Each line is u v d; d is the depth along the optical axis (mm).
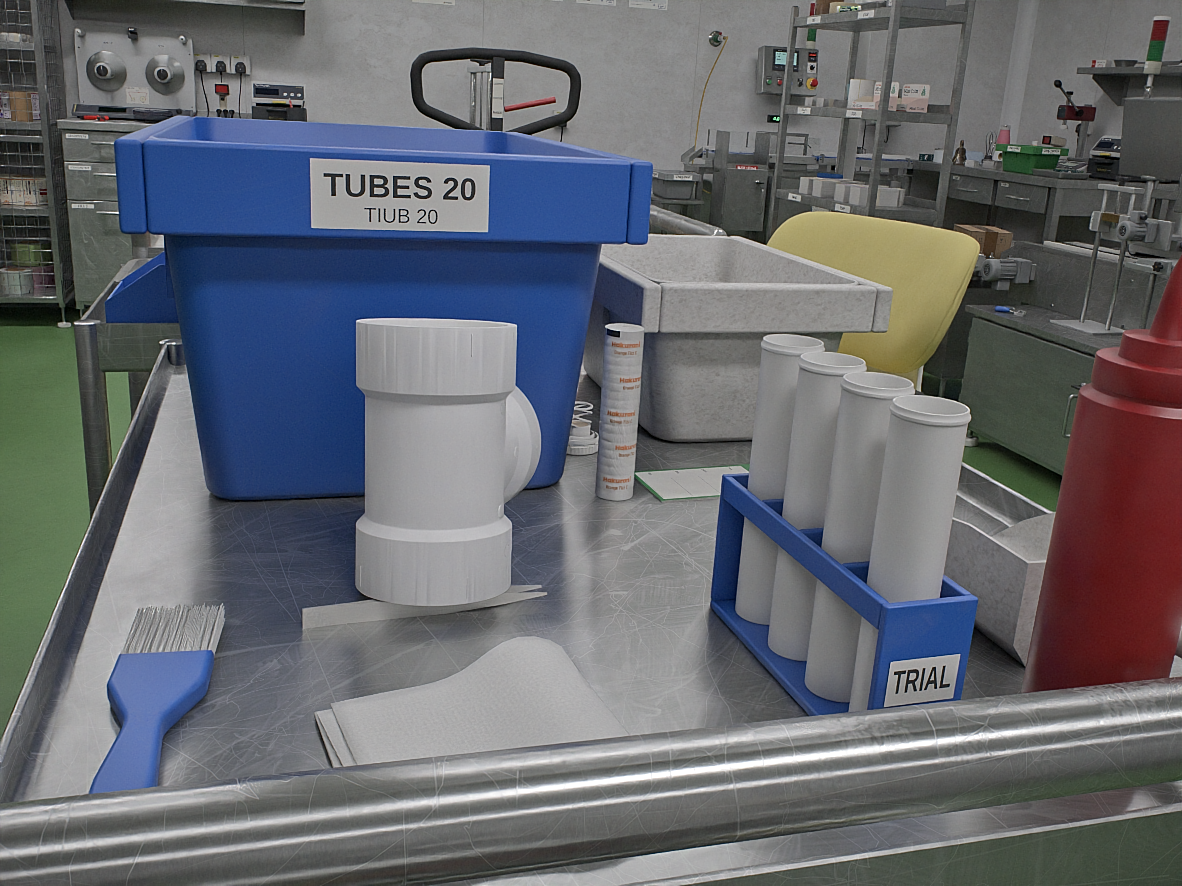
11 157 5118
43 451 3321
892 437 424
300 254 637
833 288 818
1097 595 438
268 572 593
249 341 648
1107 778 261
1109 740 260
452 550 537
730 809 233
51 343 4618
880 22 3878
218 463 675
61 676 478
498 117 2674
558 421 724
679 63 5831
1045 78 6168
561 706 440
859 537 464
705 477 781
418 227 631
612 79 5761
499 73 2644
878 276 2035
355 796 215
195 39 5178
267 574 591
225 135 940
